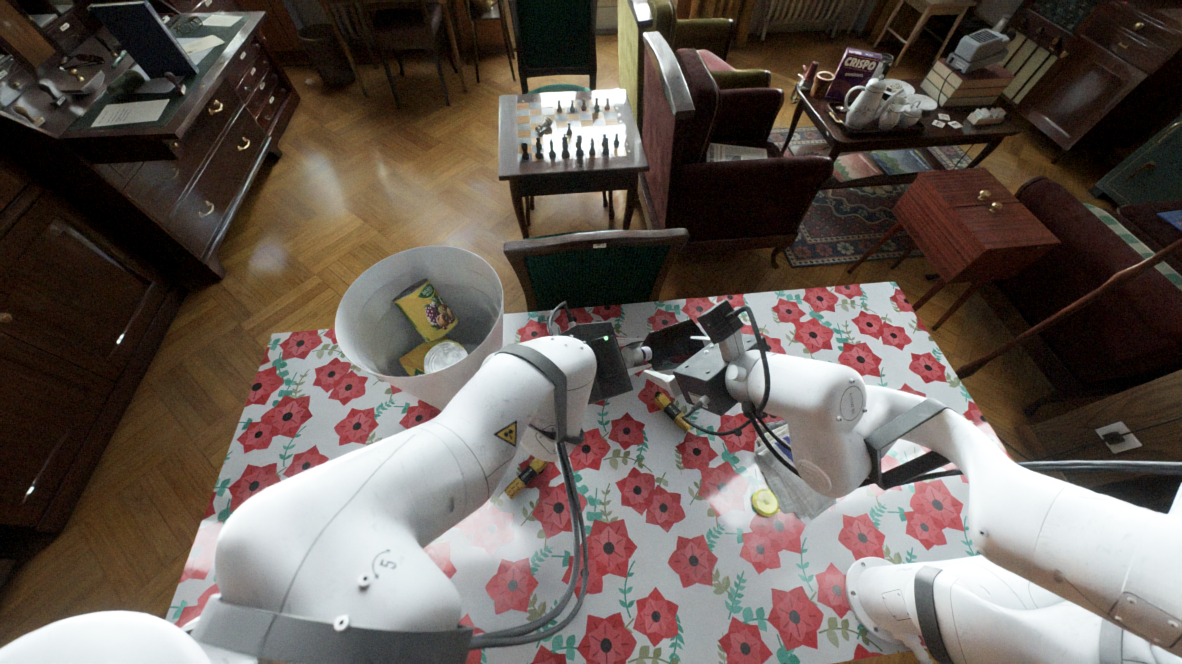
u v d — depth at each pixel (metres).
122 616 0.225
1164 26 2.157
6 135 1.394
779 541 0.765
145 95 1.581
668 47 1.571
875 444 0.428
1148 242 1.706
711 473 0.830
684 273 2.136
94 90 1.586
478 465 0.316
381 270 0.762
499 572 0.730
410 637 0.202
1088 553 0.282
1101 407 1.421
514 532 0.765
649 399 0.916
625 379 0.622
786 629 0.693
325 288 2.038
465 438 0.321
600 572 0.733
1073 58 2.532
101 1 1.886
